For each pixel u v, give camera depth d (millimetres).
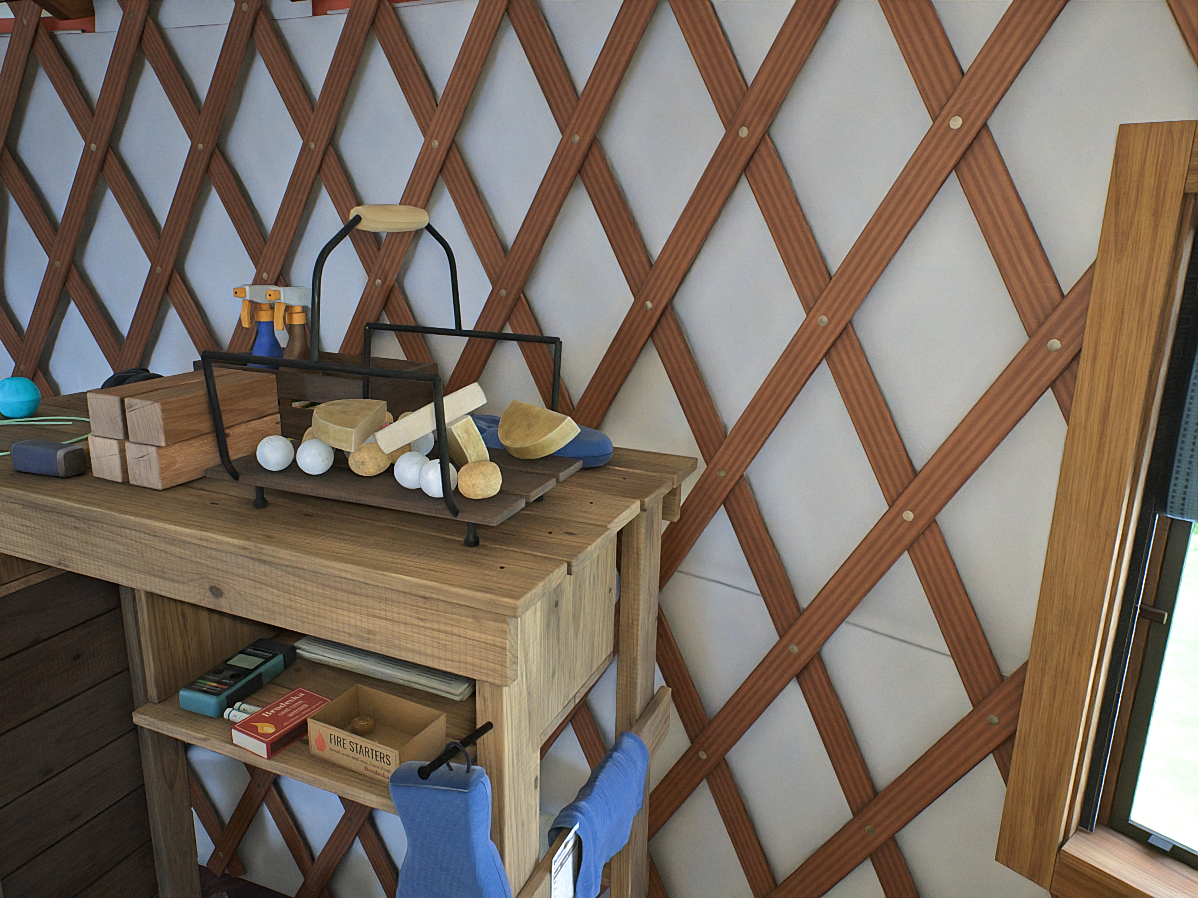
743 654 1468
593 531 1005
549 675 1093
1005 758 1184
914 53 1094
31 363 2101
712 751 1500
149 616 1108
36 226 2011
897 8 1097
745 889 1560
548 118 1474
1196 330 903
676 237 1343
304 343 1446
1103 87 996
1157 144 919
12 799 1624
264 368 1368
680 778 1555
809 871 1423
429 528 1002
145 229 1919
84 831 1777
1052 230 1056
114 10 1842
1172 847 1089
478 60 1475
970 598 1206
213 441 1176
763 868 1495
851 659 1342
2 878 1630
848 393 1235
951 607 1196
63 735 1706
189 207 1849
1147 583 1064
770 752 1471
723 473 1376
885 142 1166
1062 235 1050
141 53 1846
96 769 1785
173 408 1097
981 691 1190
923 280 1167
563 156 1428
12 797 1624
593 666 1237
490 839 948
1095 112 1005
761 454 1375
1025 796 1143
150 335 2025
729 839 1562
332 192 1705
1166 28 947
